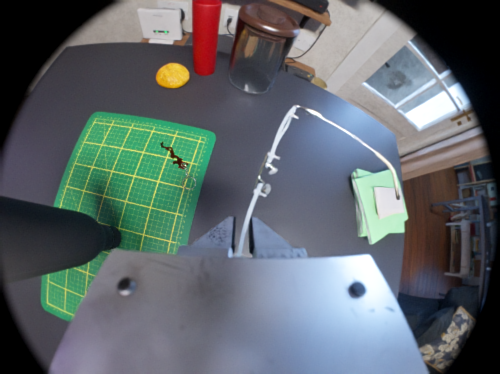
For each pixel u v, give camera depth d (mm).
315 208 331
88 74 240
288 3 318
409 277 1508
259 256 75
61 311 192
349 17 352
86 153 233
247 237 292
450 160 748
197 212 277
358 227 354
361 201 336
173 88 287
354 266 54
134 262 51
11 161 179
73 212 132
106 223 235
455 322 576
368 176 349
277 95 344
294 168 329
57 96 217
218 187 289
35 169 201
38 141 204
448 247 1977
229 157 300
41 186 204
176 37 459
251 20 162
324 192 341
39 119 204
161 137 271
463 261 1565
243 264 54
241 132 311
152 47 284
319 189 339
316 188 337
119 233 235
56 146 217
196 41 219
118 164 248
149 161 263
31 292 177
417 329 666
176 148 276
